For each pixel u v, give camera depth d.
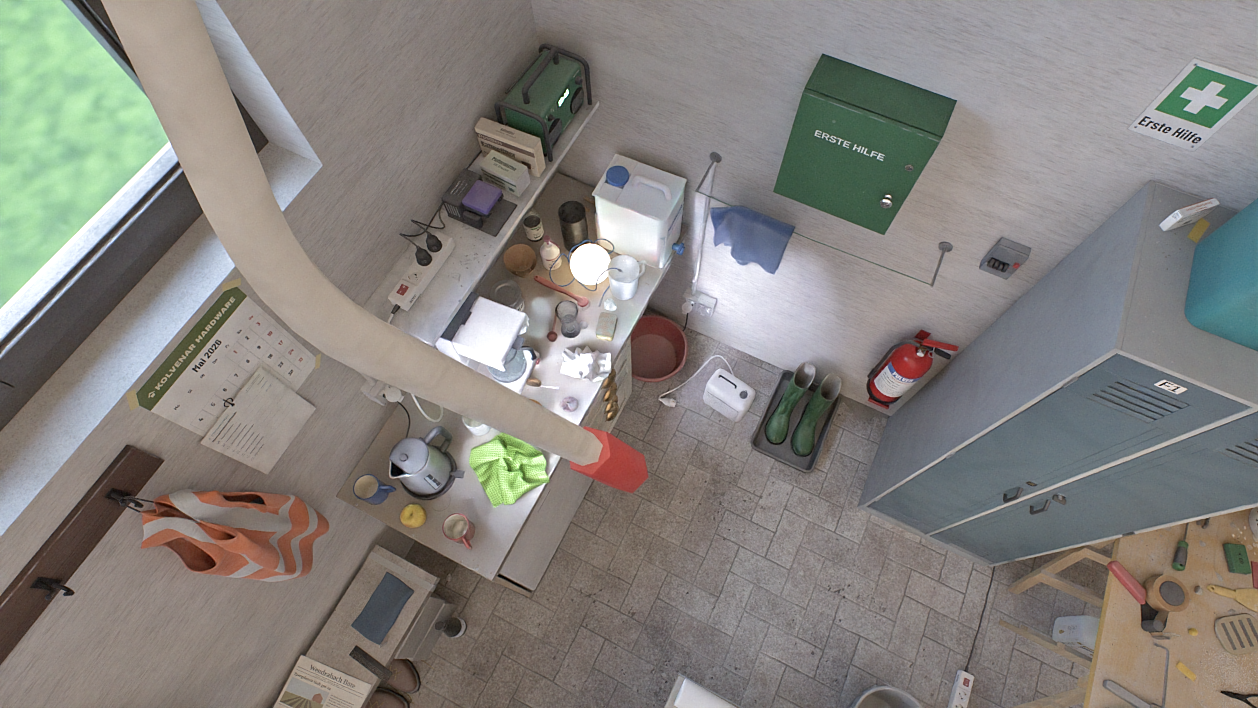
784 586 2.898
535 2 1.997
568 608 2.849
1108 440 1.681
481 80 1.934
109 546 1.386
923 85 1.649
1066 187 1.710
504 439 2.228
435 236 1.855
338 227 1.630
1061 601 2.888
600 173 2.599
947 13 1.474
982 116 1.648
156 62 0.067
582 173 2.655
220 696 2.016
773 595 2.882
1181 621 2.112
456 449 2.215
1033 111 1.576
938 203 1.950
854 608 2.865
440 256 1.885
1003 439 1.912
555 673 2.746
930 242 2.101
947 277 2.203
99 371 1.284
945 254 2.116
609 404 2.683
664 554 2.946
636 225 2.311
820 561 2.943
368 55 1.484
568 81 1.986
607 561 2.930
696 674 2.750
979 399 2.067
